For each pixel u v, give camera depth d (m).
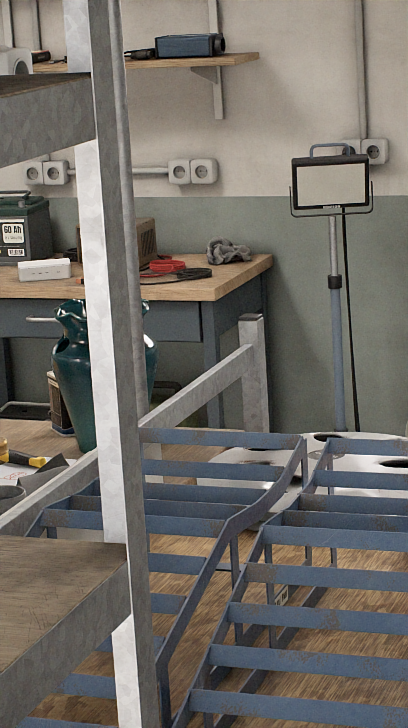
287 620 1.843
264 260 4.956
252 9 4.876
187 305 4.630
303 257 5.006
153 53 4.866
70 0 1.223
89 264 1.270
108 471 1.307
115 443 1.299
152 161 5.097
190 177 5.019
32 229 5.068
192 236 5.111
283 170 4.962
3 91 1.100
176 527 2.027
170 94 5.025
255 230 5.037
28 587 1.236
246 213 5.034
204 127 5.014
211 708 1.741
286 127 4.927
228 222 5.060
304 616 1.839
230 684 2.004
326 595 2.257
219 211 5.062
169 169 5.035
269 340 5.107
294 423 5.145
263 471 2.226
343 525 2.029
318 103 4.876
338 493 2.512
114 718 1.934
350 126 4.860
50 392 3.098
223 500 2.165
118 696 1.354
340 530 1.956
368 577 1.880
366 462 2.632
